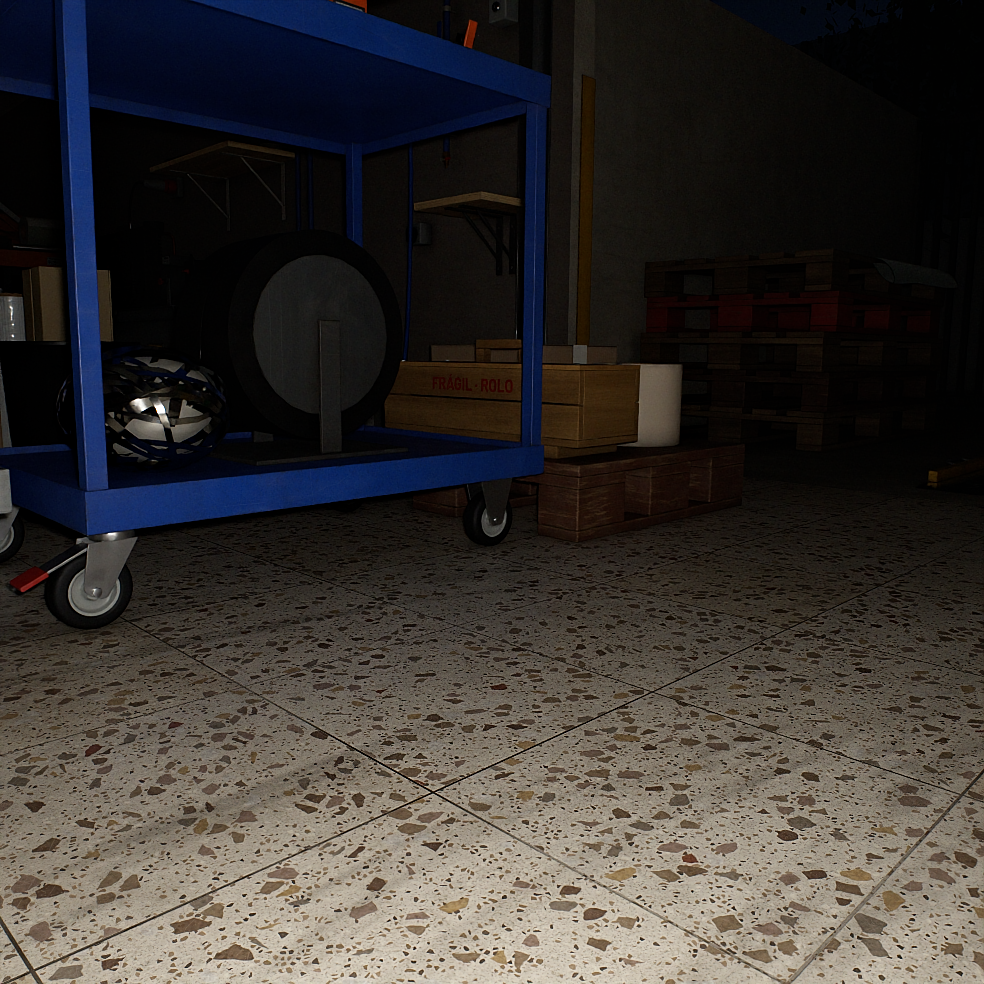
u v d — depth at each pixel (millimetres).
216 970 481
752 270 3266
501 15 2597
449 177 2915
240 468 1294
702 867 586
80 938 505
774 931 519
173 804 660
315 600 1209
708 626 1110
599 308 3471
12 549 1394
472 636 1063
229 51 1256
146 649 1002
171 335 3437
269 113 1591
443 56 1289
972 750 761
